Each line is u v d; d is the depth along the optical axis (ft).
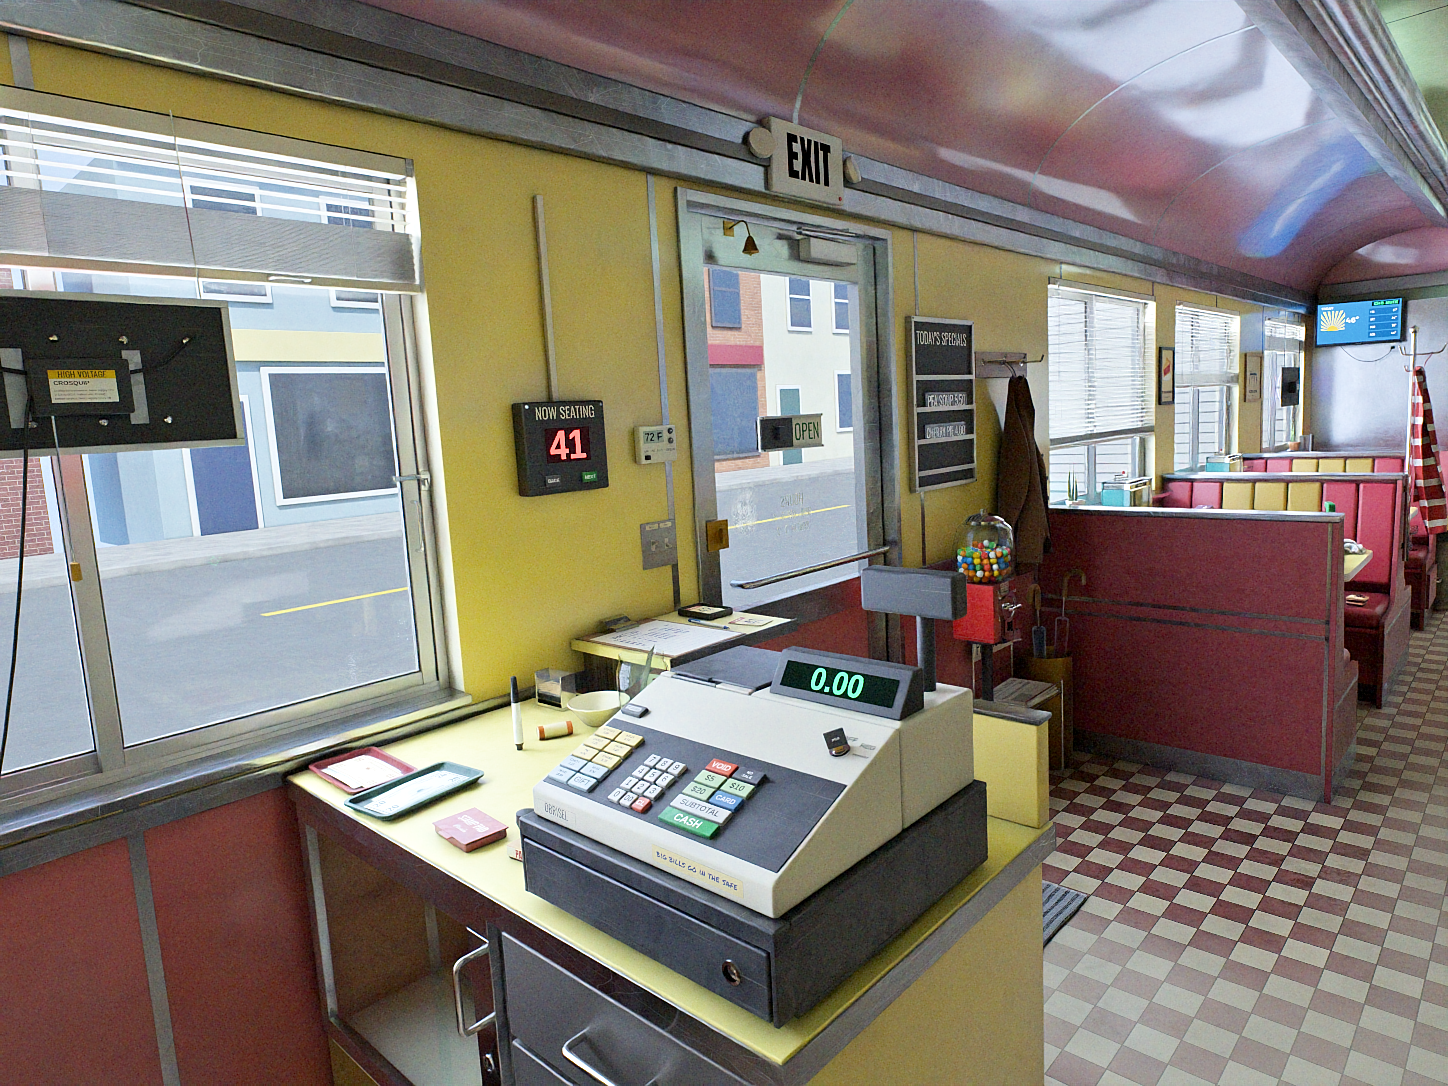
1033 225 11.857
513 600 6.343
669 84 7.097
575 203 6.578
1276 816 10.373
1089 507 12.219
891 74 8.783
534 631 6.487
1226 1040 6.848
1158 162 13.625
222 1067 5.063
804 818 2.966
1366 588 14.782
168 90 4.649
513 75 6.016
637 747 3.625
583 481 6.543
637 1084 3.179
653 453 7.143
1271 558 10.675
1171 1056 6.714
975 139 10.416
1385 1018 6.989
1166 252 15.911
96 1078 4.617
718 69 7.409
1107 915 8.583
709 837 3.006
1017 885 3.926
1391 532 14.297
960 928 3.459
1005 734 4.074
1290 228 20.076
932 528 10.580
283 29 4.908
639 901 3.125
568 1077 3.533
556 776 3.584
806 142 8.235
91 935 4.572
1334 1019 7.009
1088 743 12.500
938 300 10.440
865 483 9.745
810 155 8.285
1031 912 4.050
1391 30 11.674
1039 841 3.974
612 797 3.351
